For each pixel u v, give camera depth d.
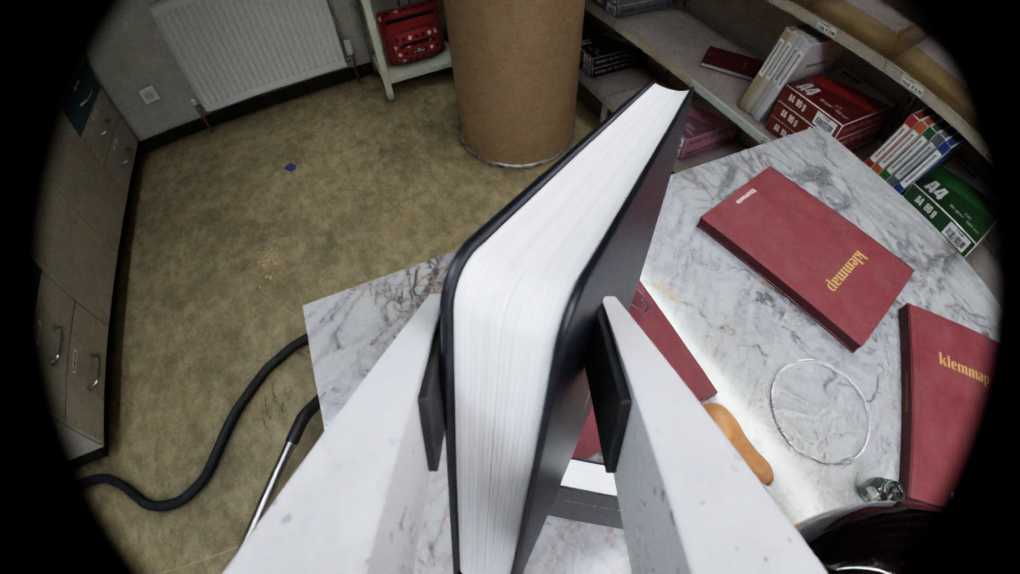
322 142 2.110
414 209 1.820
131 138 1.983
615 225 0.080
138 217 1.859
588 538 0.444
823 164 0.781
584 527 0.451
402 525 0.061
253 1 1.838
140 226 1.823
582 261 0.073
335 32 2.129
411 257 1.670
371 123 2.187
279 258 1.684
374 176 1.948
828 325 0.571
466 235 1.729
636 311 0.592
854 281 0.598
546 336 0.066
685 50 1.556
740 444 0.445
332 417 0.527
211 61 1.939
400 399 0.068
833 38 0.964
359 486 0.054
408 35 2.169
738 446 0.444
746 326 0.587
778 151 0.803
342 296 0.632
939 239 0.670
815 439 0.492
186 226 1.808
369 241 1.723
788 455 0.484
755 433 0.502
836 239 0.645
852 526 0.232
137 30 1.718
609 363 0.081
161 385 1.370
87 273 1.357
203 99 2.051
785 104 1.173
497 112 1.731
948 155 0.869
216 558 1.065
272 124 2.226
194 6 1.722
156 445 1.248
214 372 1.400
